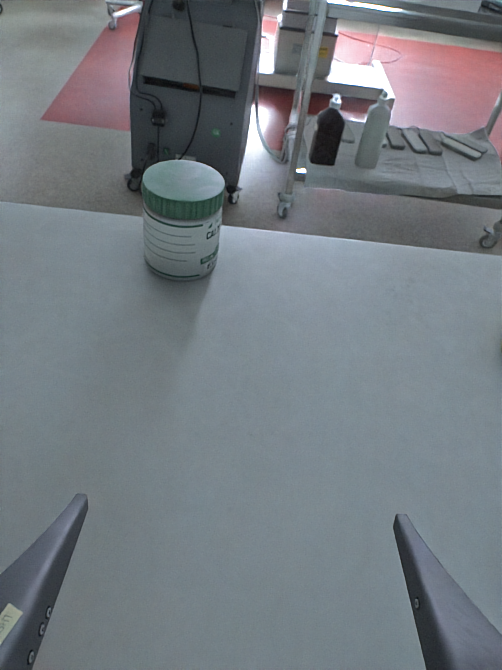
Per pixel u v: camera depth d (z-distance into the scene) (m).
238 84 1.825
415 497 0.391
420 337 0.512
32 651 0.145
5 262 0.518
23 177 2.094
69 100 2.611
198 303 0.509
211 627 0.316
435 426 0.439
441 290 0.566
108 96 2.692
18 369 0.431
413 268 0.588
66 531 0.172
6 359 0.436
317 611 0.329
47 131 2.371
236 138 1.918
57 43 3.110
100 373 0.437
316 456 0.406
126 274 0.526
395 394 0.458
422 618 0.157
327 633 0.321
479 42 4.114
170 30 1.813
